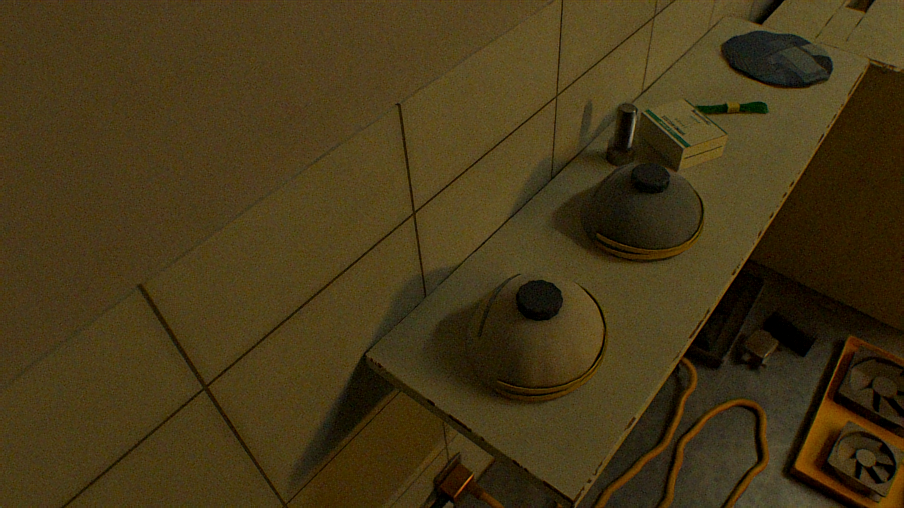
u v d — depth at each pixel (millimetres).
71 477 343
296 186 383
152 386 363
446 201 525
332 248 437
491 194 580
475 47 464
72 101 258
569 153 674
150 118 291
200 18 287
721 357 1067
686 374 1054
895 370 995
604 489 931
